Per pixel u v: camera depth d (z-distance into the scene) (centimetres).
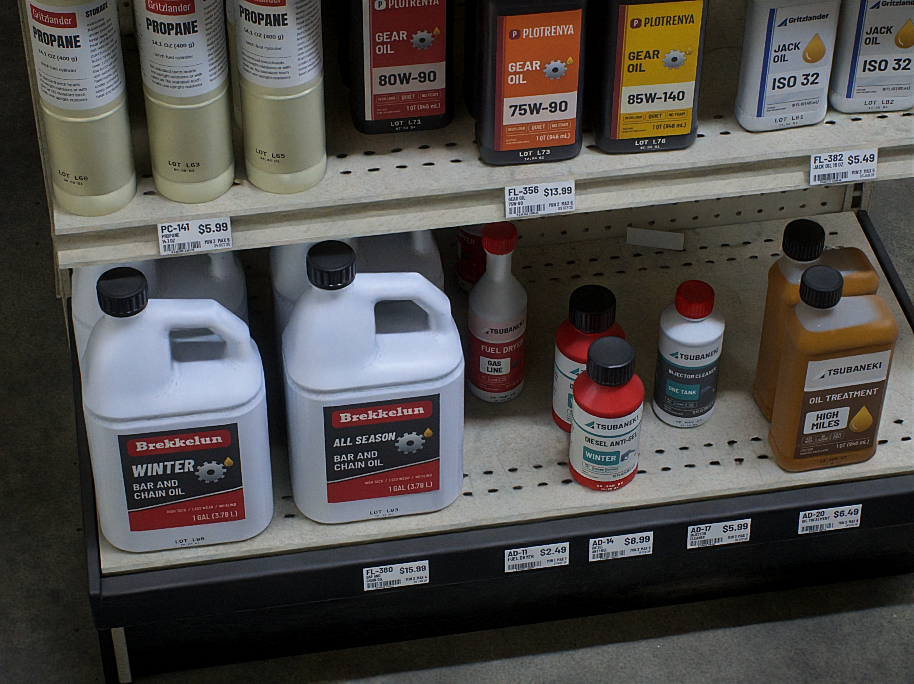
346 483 211.8
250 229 197.1
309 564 212.7
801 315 210.2
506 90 194.5
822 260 215.6
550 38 191.5
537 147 199.3
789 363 214.1
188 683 226.6
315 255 199.8
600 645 230.8
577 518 217.4
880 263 246.0
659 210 248.1
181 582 210.9
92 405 200.9
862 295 213.9
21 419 255.1
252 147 194.9
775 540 221.0
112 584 210.6
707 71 211.7
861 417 218.0
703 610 234.4
